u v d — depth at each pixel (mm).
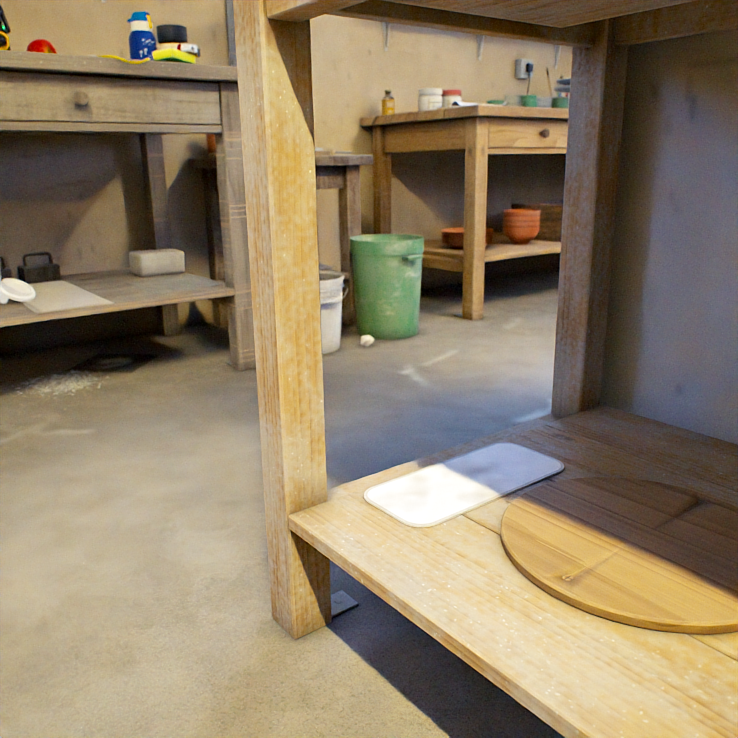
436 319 2713
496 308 2896
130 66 1672
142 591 999
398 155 3124
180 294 1921
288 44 712
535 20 879
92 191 2375
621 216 1142
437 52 3135
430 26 852
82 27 2252
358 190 2525
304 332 797
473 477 921
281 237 754
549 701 539
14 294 1821
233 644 884
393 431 1581
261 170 741
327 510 845
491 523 807
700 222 1040
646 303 1134
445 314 2800
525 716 760
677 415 1126
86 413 1738
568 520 786
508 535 757
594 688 551
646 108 1075
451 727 747
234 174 1927
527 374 1986
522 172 3631
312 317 800
